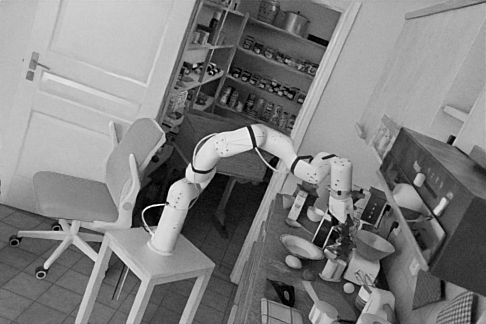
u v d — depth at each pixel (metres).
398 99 2.163
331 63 3.251
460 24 1.701
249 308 1.790
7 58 3.537
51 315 2.696
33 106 3.350
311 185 3.055
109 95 3.371
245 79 5.812
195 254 2.162
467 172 0.914
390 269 2.433
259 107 5.996
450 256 0.742
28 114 3.363
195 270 2.067
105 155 3.490
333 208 1.881
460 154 1.159
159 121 3.532
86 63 3.294
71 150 3.463
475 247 0.734
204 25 4.816
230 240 4.357
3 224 3.326
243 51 5.957
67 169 3.503
